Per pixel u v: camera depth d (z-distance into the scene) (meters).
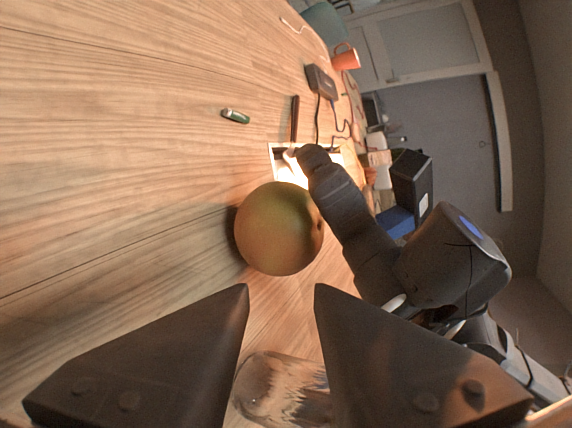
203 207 0.217
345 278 0.608
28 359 0.071
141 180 0.159
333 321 0.065
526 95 1.509
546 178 1.589
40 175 0.091
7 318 0.067
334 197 0.176
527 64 1.407
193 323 0.060
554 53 1.076
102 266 0.125
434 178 2.284
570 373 0.786
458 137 2.029
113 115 0.135
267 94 0.338
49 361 0.080
